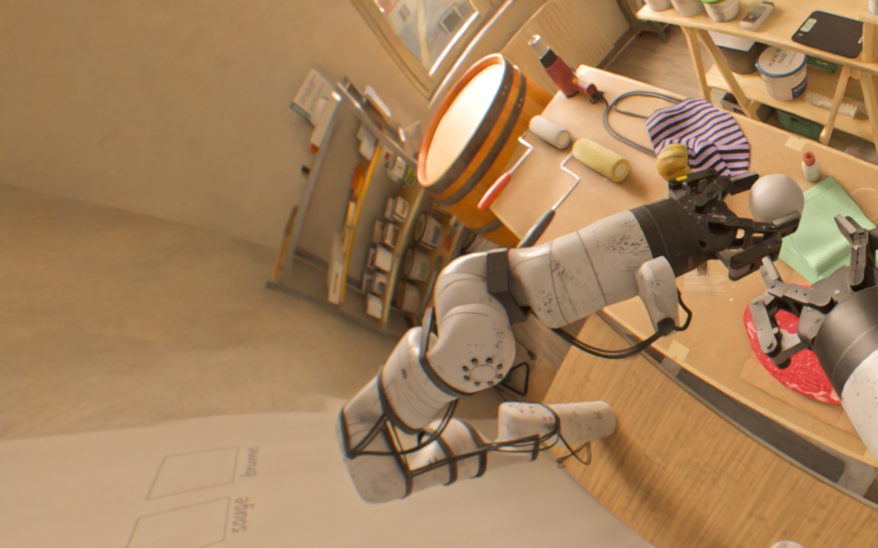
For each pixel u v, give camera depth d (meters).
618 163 0.775
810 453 1.061
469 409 0.976
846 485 1.099
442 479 0.155
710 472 0.666
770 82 1.414
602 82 0.957
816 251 0.722
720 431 0.702
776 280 0.292
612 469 0.655
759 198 0.381
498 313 0.190
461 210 0.841
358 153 0.472
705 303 0.708
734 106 1.710
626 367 0.751
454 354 0.143
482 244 1.340
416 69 0.774
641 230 0.270
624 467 0.660
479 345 0.160
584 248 0.242
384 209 0.724
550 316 0.217
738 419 1.104
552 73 0.834
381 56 0.443
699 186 0.394
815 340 0.217
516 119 0.898
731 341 0.679
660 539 0.593
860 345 0.185
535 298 0.208
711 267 0.735
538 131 0.835
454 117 0.842
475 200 0.849
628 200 0.799
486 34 1.111
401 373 0.111
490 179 0.860
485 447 0.260
